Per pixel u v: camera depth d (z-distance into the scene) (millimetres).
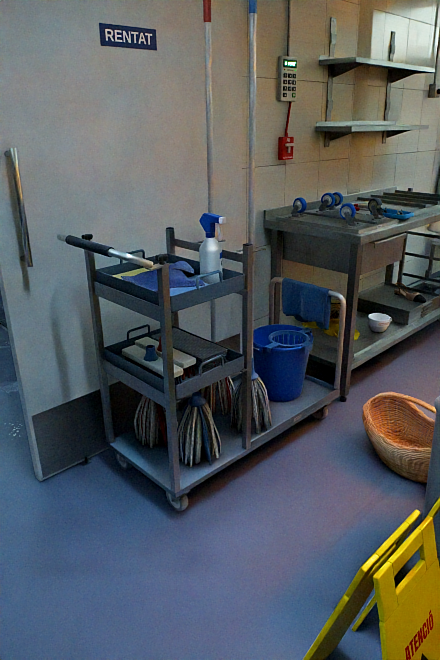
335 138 2785
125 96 1845
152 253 2122
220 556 1690
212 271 1711
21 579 1604
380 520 1831
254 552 1704
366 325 2974
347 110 2878
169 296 1504
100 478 2067
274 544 1735
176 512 1884
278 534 1777
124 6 1748
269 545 1731
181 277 1743
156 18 1845
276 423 2158
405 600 925
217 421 2178
